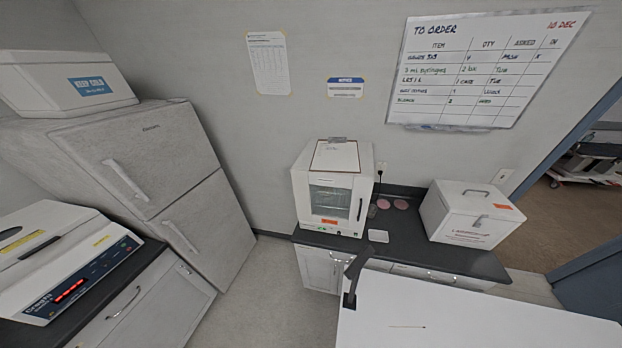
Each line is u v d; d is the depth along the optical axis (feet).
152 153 2.678
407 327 2.156
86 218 2.427
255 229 6.463
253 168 4.474
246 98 3.321
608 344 1.999
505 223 2.392
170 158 2.948
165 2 2.641
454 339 2.057
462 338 2.063
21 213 2.456
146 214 2.693
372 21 2.270
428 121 2.836
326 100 3.020
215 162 3.916
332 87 2.867
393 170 3.600
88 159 2.040
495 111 2.553
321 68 2.733
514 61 2.185
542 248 5.902
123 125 2.310
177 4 2.623
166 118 2.815
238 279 5.234
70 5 2.913
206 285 4.187
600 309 3.867
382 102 2.845
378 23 2.270
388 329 2.143
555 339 2.042
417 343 2.034
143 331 2.945
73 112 2.254
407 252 2.796
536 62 2.149
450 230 2.702
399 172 3.598
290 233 6.106
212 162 3.833
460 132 2.869
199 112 3.759
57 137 1.819
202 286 4.068
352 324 2.189
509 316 2.229
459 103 2.589
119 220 2.960
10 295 1.880
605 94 2.210
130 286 2.667
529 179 3.065
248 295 4.873
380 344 2.032
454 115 2.701
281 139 3.729
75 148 1.936
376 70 2.592
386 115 2.923
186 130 3.167
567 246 5.948
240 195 5.341
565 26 1.926
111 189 2.289
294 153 3.886
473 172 3.249
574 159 8.326
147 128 2.577
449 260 2.674
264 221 5.986
